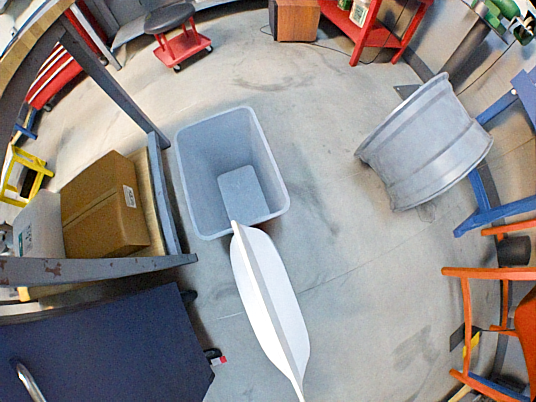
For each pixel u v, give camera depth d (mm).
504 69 328
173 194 924
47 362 106
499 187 680
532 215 400
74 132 1087
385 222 853
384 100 1010
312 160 933
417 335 706
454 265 772
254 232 401
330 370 707
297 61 1093
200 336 772
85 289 825
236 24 1235
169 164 961
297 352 329
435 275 773
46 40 149
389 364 683
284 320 343
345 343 737
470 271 556
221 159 815
